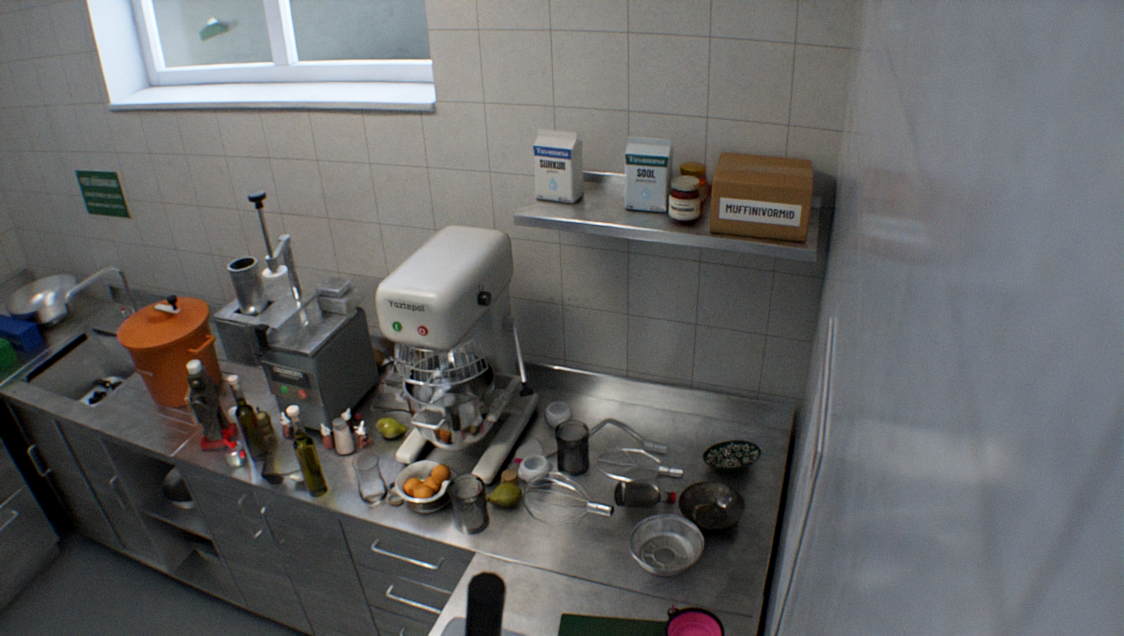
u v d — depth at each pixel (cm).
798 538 87.6
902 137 43.5
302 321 211.6
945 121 28.3
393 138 210.2
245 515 210.4
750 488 195.0
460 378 212.9
